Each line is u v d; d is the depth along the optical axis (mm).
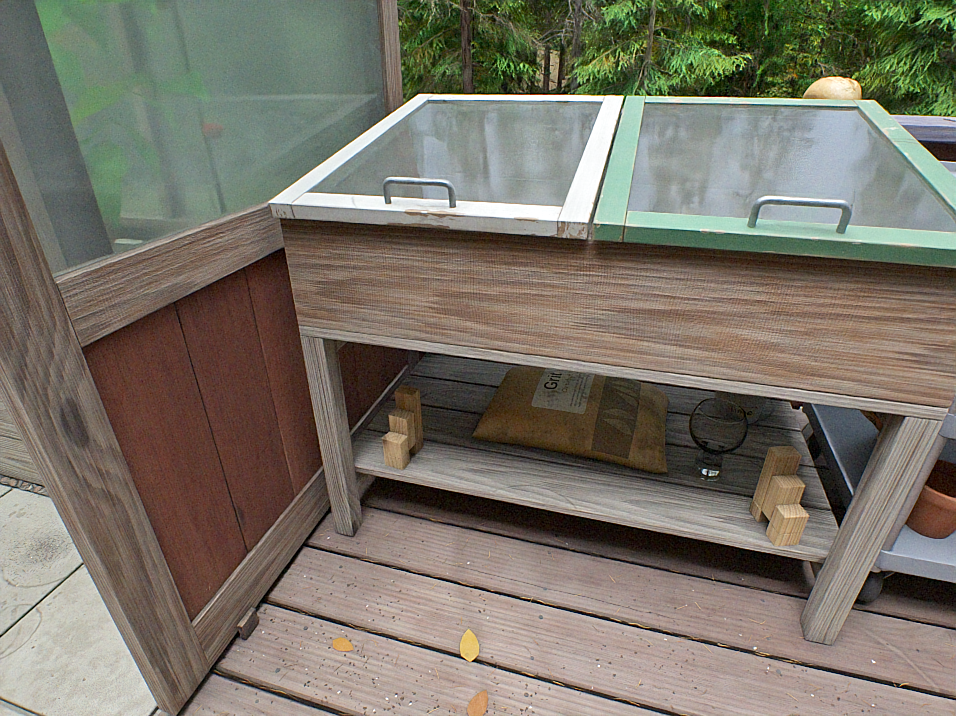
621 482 1086
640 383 1253
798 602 1016
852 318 683
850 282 664
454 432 1240
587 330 794
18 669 902
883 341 684
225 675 916
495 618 996
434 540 1163
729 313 724
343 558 1121
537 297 793
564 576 1077
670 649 938
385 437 1108
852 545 833
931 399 700
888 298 660
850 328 689
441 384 1427
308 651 940
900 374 697
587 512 1017
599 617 1008
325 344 956
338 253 854
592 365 818
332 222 832
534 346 831
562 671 906
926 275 637
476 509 1245
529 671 909
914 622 974
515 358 850
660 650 937
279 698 868
